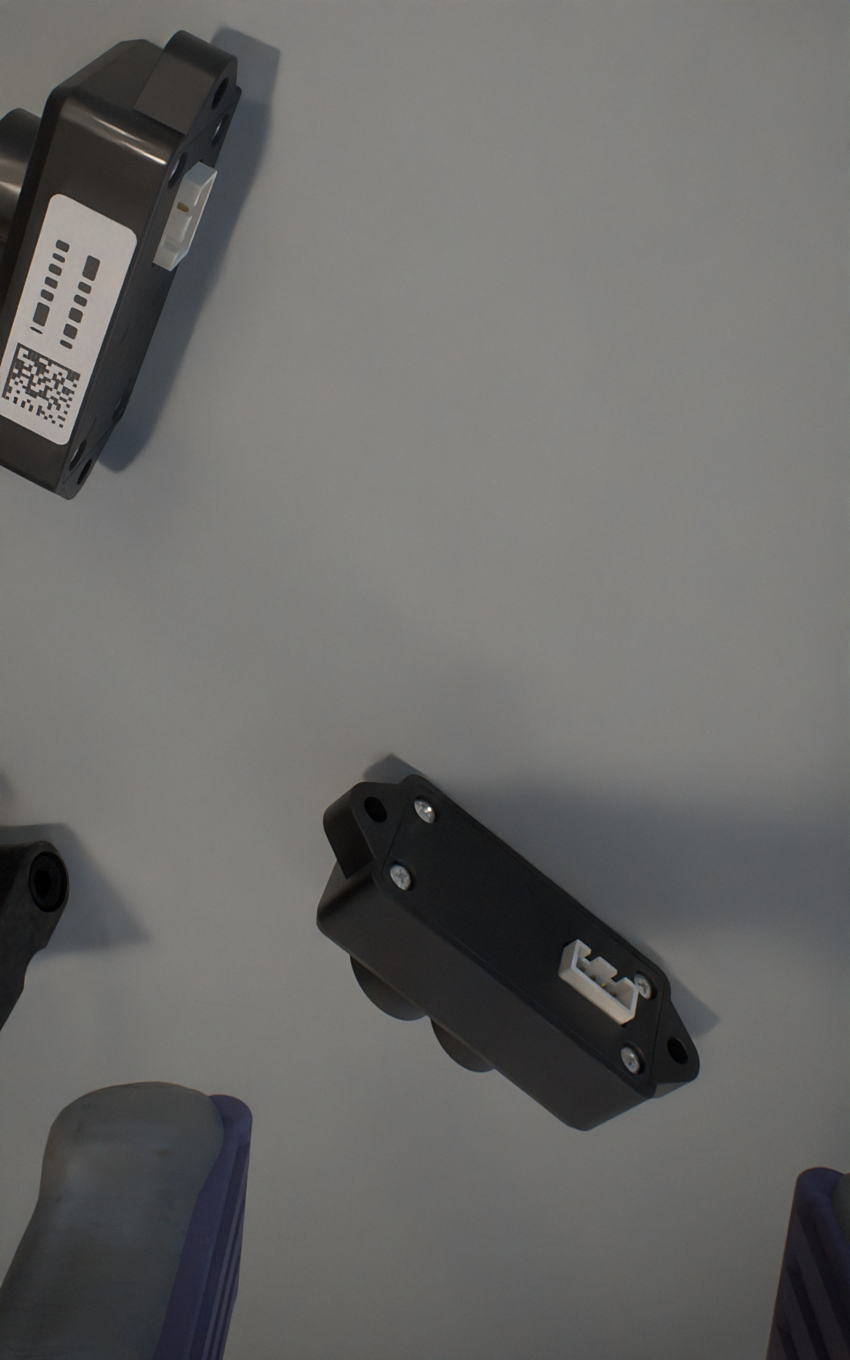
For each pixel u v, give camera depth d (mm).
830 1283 100
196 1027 180
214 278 129
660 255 116
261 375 132
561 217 117
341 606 142
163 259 120
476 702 143
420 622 140
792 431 120
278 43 117
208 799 160
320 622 144
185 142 110
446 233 121
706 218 114
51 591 152
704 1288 176
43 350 120
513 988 139
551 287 120
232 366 133
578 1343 188
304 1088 179
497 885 146
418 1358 200
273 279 127
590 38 110
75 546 148
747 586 128
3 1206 212
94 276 115
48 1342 87
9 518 149
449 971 140
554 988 142
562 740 142
